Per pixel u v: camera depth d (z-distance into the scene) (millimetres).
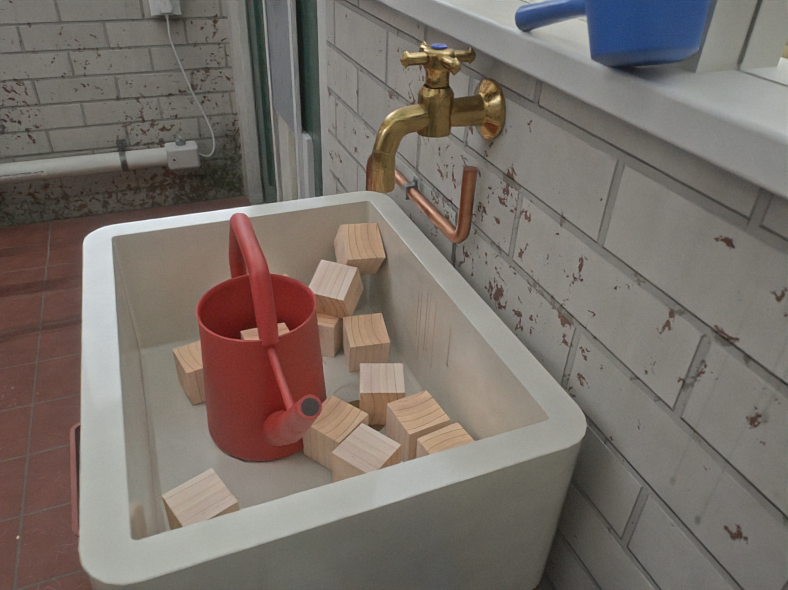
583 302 510
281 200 1869
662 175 406
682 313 412
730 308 376
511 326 628
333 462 618
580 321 518
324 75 1071
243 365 593
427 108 551
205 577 391
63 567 1045
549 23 444
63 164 1889
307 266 833
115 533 396
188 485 572
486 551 510
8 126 1853
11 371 1439
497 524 493
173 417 712
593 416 526
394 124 549
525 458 459
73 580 1026
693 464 428
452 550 489
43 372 1440
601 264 480
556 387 525
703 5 342
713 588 432
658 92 359
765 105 333
